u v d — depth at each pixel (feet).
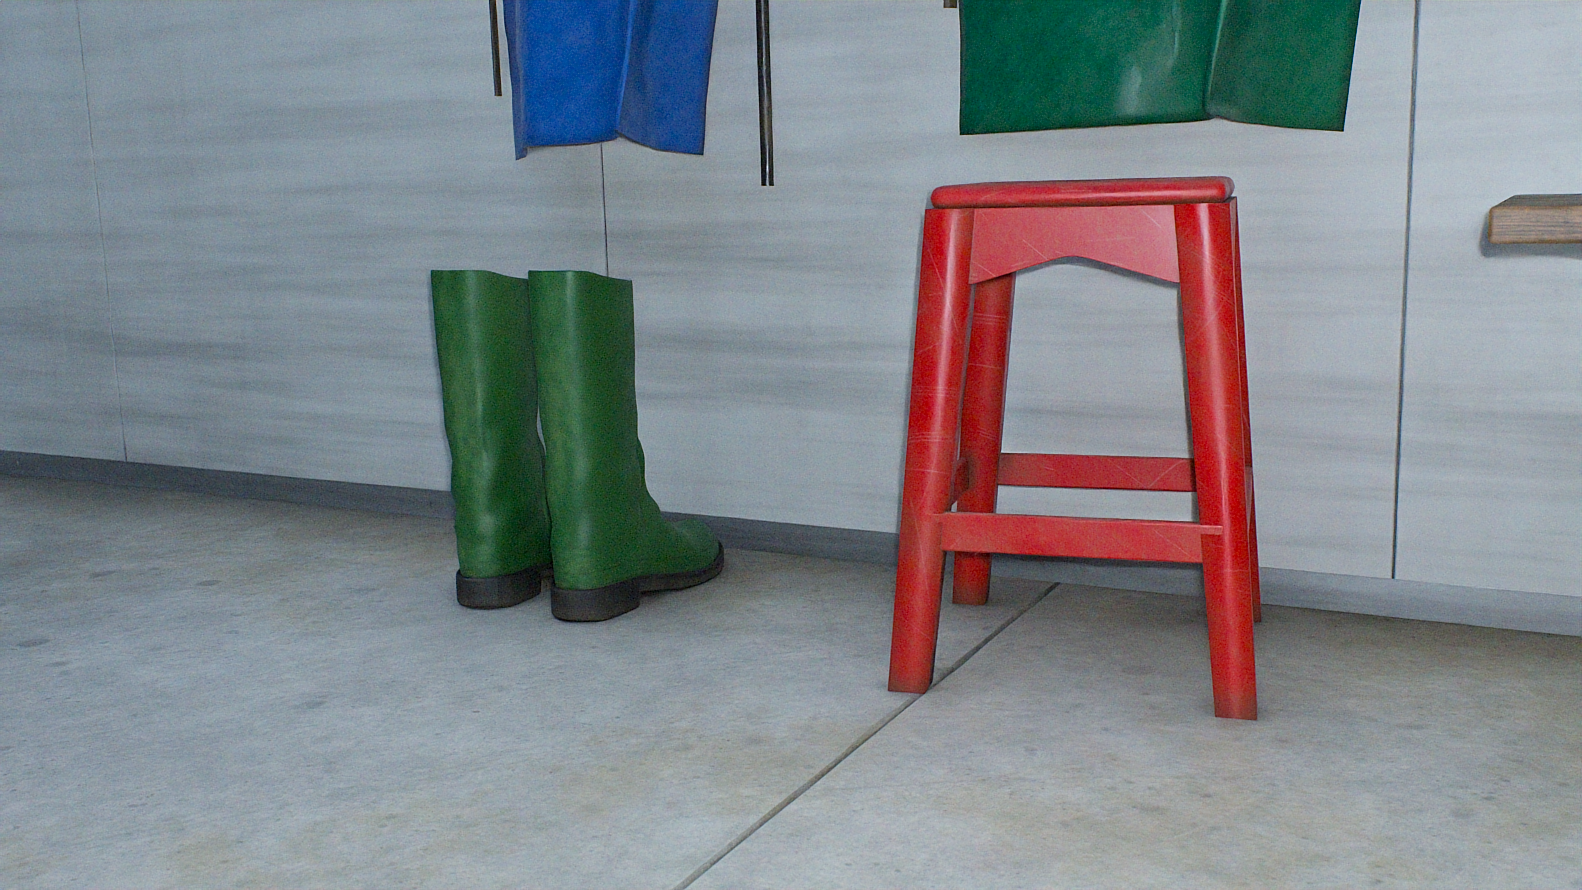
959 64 5.419
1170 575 5.367
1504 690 4.319
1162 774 3.795
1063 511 5.522
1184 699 4.320
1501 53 4.612
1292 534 5.150
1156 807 3.602
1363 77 4.804
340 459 7.171
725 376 6.098
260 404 7.359
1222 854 3.348
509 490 5.422
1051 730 4.112
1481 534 4.870
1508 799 3.590
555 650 4.935
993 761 3.909
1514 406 4.761
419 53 6.544
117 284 7.692
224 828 3.634
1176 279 4.104
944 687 4.477
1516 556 4.832
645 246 6.171
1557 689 4.314
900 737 4.093
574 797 3.757
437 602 5.539
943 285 4.286
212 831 3.619
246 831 3.613
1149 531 4.179
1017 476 5.225
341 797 3.798
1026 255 4.216
